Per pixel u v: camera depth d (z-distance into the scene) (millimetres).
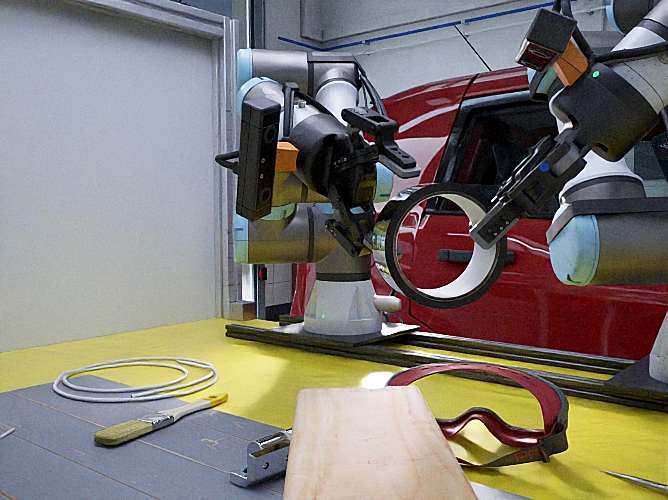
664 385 717
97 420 686
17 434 644
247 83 786
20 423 677
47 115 1070
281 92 757
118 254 1179
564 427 540
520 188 519
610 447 604
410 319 2064
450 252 1941
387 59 5872
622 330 1674
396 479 309
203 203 1322
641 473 544
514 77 2089
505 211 542
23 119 1041
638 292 1646
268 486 519
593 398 754
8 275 1032
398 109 2332
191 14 1235
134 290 1207
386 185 828
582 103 527
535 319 1816
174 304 1277
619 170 716
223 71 1303
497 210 550
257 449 530
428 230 2061
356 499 289
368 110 639
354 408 421
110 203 1163
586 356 889
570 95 537
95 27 1129
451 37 5391
